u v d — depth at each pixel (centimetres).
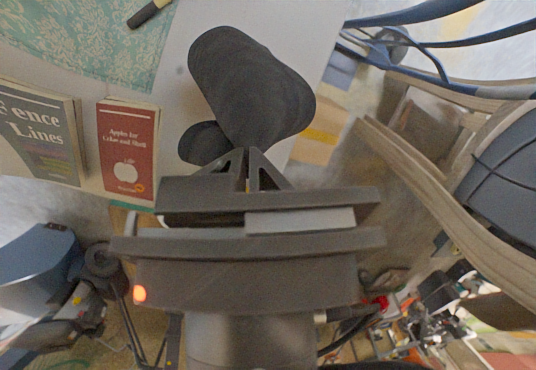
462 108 113.4
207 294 6.3
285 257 6.8
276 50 28.4
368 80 100.7
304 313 7.1
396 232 185.7
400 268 231.9
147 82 28.2
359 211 8.2
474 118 89.5
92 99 27.6
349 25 41.1
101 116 26.3
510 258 36.2
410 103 87.0
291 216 7.6
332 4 24.4
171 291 6.2
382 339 228.9
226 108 14.0
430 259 248.0
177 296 6.2
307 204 7.5
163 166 37.5
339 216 7.5
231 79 14.3
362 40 62.4
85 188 37.5
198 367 5.5
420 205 167.7
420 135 94.5
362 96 106.1
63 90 25.8
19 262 107.1
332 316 9.3
